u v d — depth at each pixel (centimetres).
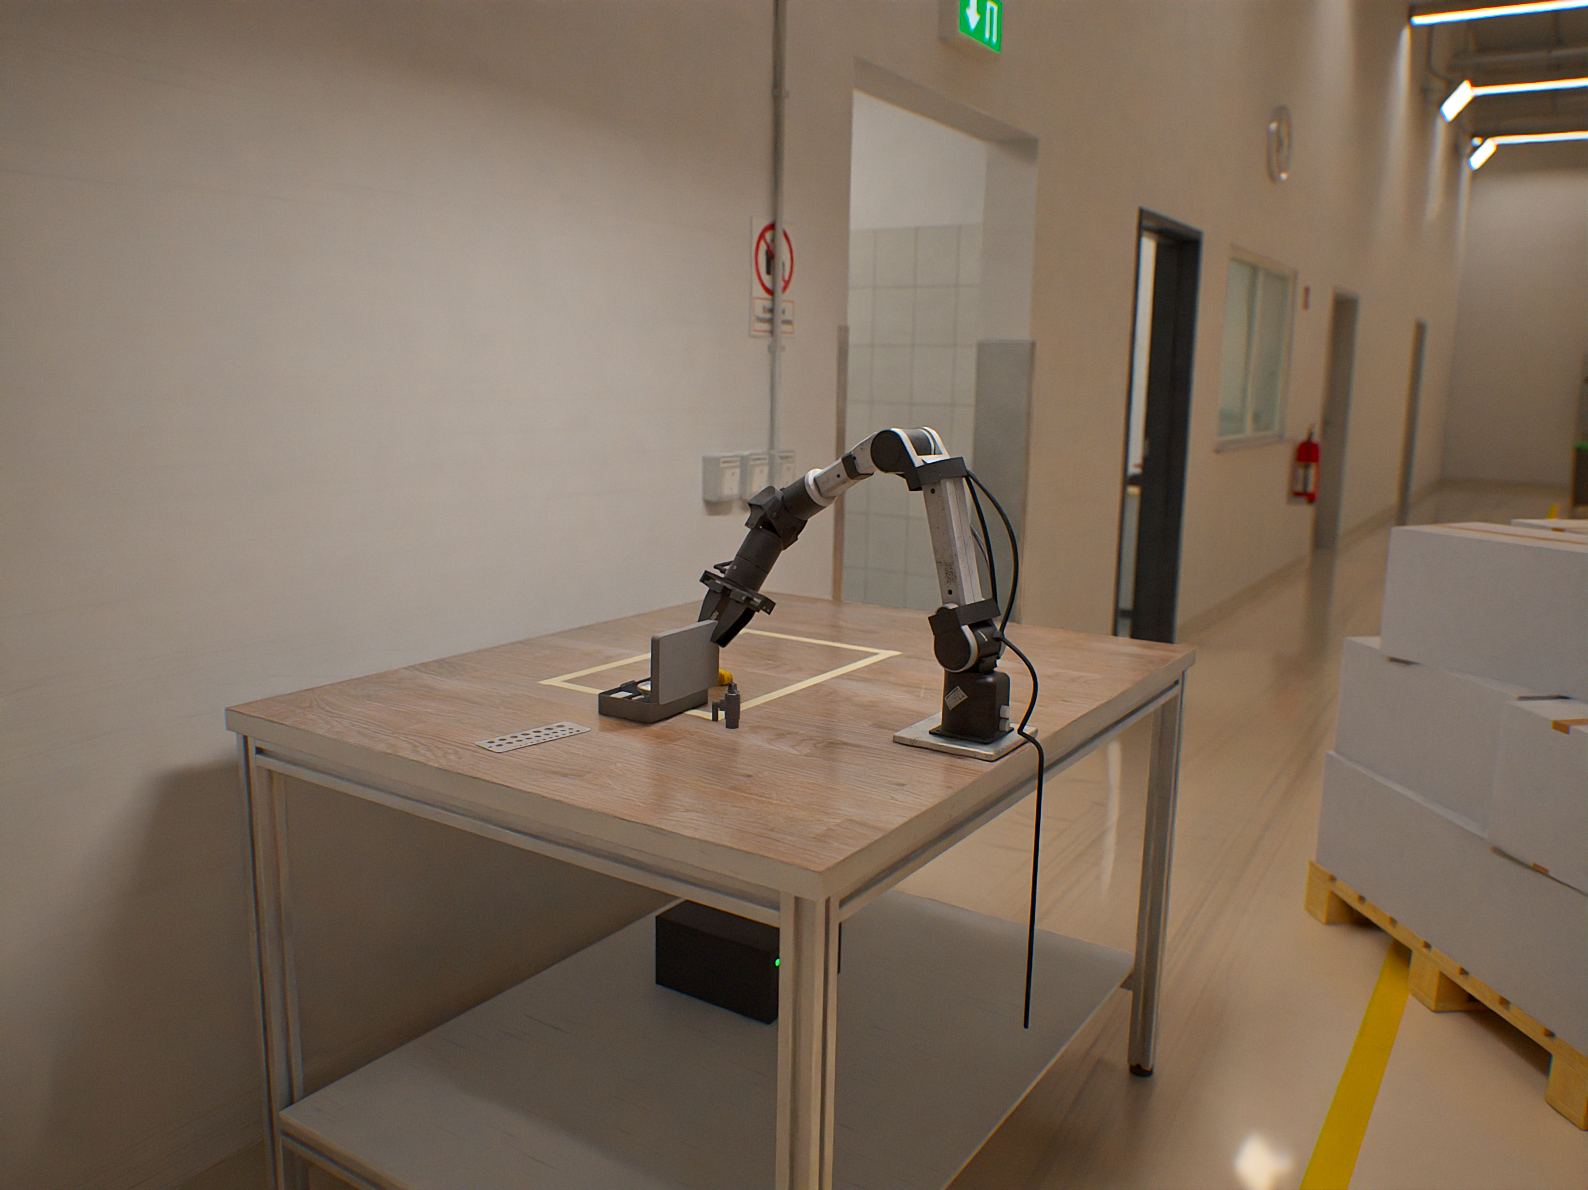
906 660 221.3
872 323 551.7
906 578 560.0
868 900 138.2
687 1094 198.9
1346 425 1034.0
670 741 170.5
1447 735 275.7
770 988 219.7
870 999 230.5
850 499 570.1
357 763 167.0
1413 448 1446.3
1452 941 268.9
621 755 163.9
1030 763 171.6
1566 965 235.5
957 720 170.4
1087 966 244.7
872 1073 205.9
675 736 172.9
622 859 144.7
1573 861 232.7
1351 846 307.2
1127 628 698.3
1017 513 457.3
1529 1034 245.0
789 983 132.1
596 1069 205.6
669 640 177.8
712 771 158.0
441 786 157.9
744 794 149.5
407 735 171.1
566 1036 215.7
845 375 339.8
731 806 145.3
